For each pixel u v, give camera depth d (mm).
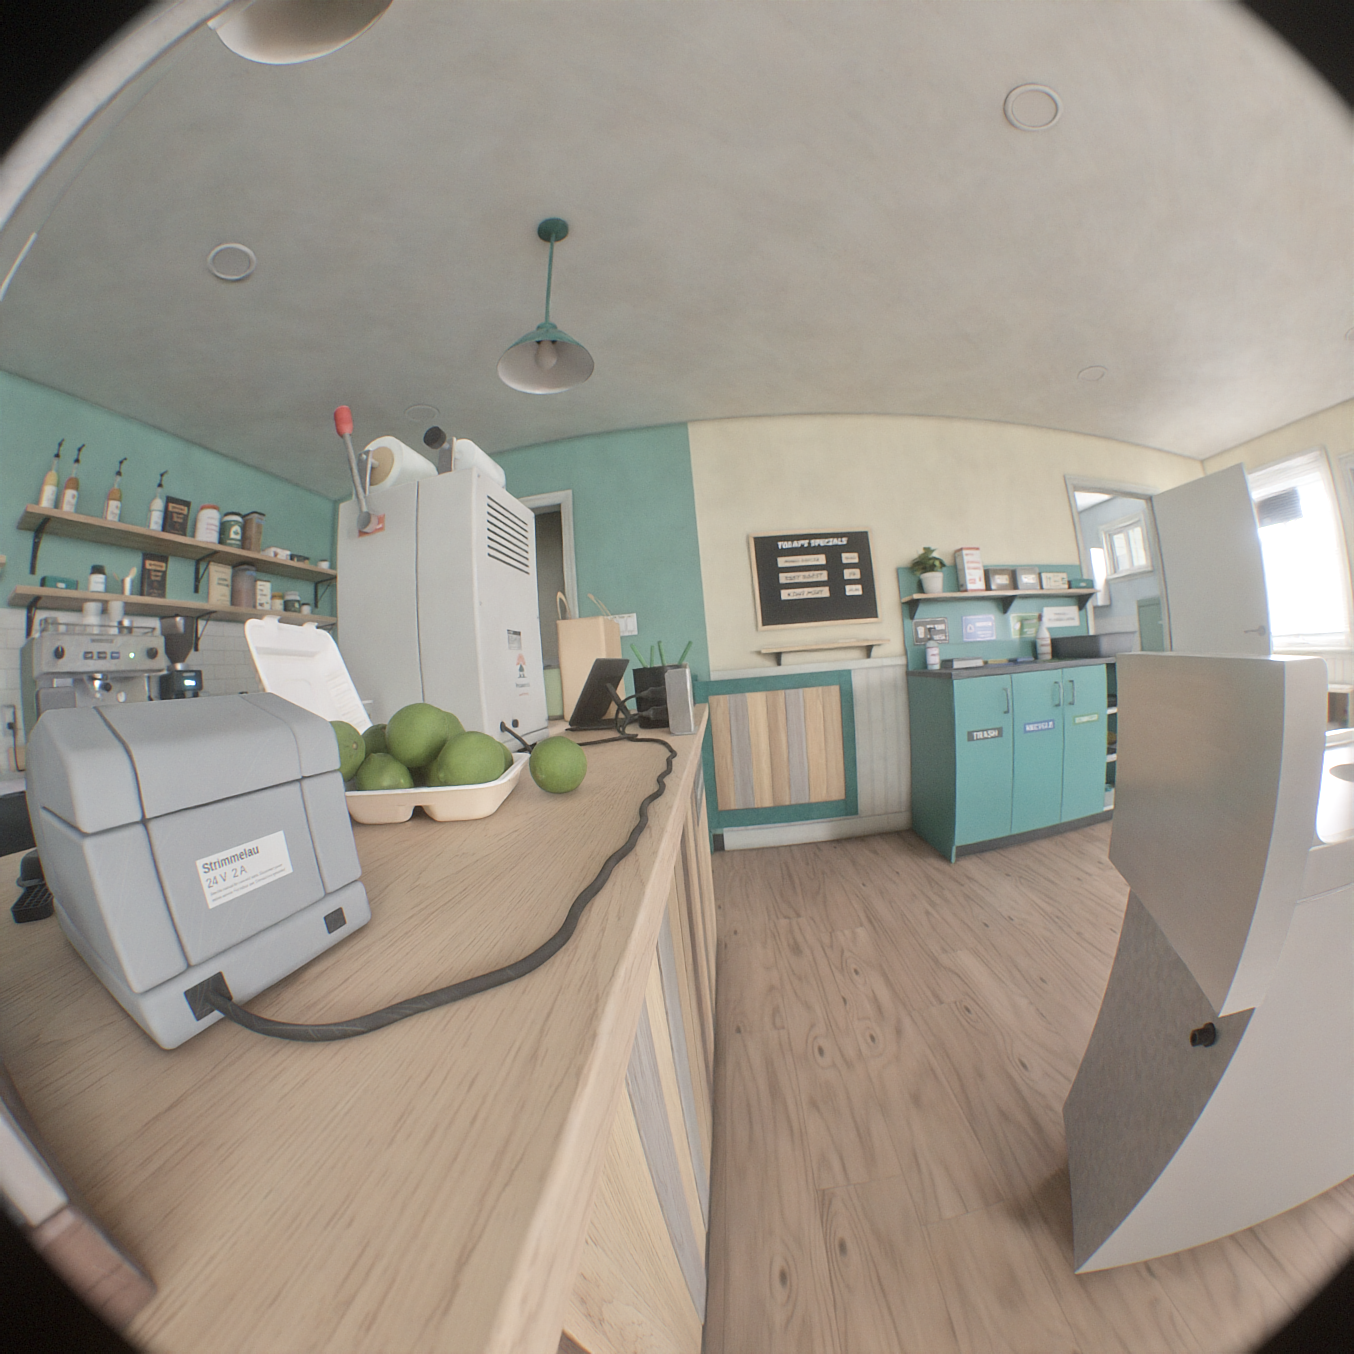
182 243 478
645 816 398
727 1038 1149
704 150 822
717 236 1192
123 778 89
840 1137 740
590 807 460
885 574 2586
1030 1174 483
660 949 466
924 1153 637
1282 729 189
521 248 1130
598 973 184
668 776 576
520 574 850
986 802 2031
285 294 935
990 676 2012
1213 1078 191
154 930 87
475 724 678
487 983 167
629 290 1444
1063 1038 825
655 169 885
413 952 192
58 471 674
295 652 466
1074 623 2513
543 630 3879
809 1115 825
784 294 1512
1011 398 2184
